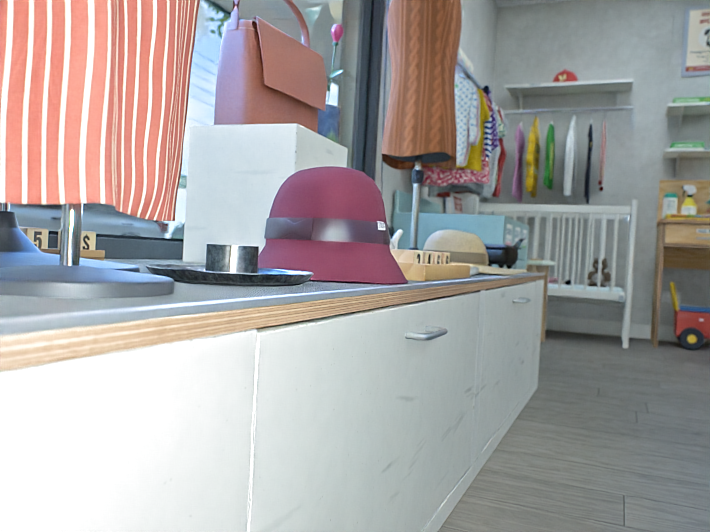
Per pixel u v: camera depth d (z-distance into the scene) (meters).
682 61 4.379
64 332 0.349
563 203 4.686
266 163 1.339
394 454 0.897
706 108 4.171
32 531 0.338
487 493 1.360
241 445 0.523
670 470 1.584
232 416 0.508
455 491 1.272
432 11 2.118
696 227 3.920
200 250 1.393
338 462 0.713
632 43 4.509
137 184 0.533
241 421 0.521
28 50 0.455
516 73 4.814
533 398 2.326
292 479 0.612
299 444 0.621
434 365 1.068
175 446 0.444
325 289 0.727
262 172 1.342
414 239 2.310
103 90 0.457
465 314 1.262
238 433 0.518
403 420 0.927
